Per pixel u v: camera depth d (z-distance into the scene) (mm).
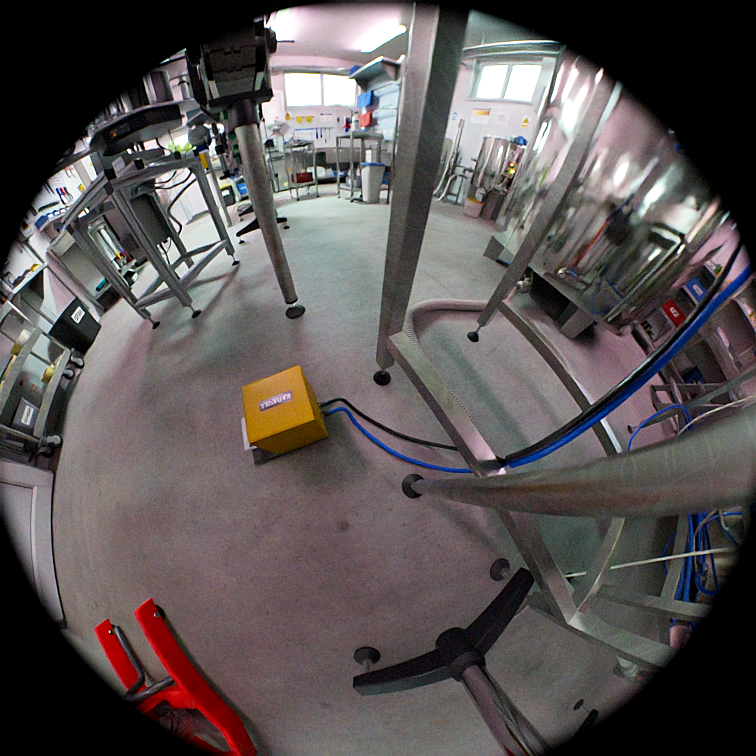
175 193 1472
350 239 991
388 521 373
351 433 459
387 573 318
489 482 132
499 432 484
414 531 365
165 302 695
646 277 270
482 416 503
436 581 310
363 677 141
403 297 274
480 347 624
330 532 353
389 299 277
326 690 140
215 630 178
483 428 487
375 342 592
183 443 394
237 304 660
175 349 540
